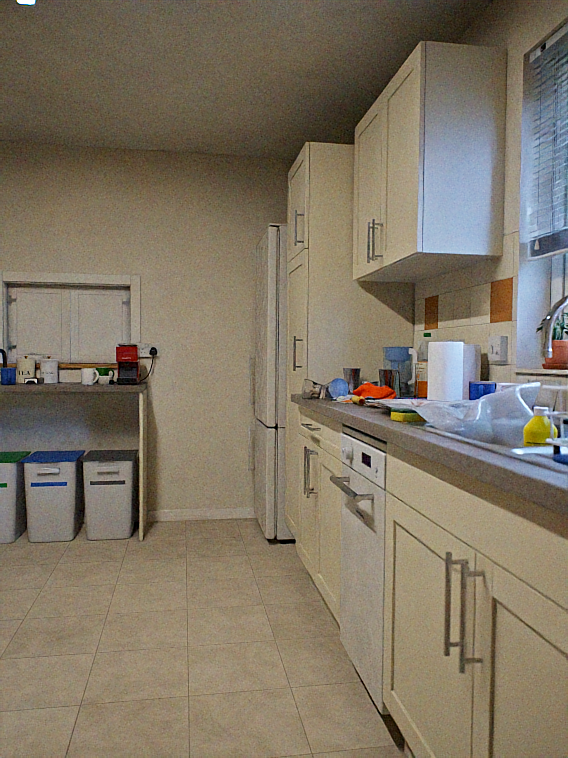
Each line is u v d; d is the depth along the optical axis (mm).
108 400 3843
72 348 3862
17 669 2053
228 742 1675
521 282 2027
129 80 2860
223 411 3967
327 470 2284
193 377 3926
